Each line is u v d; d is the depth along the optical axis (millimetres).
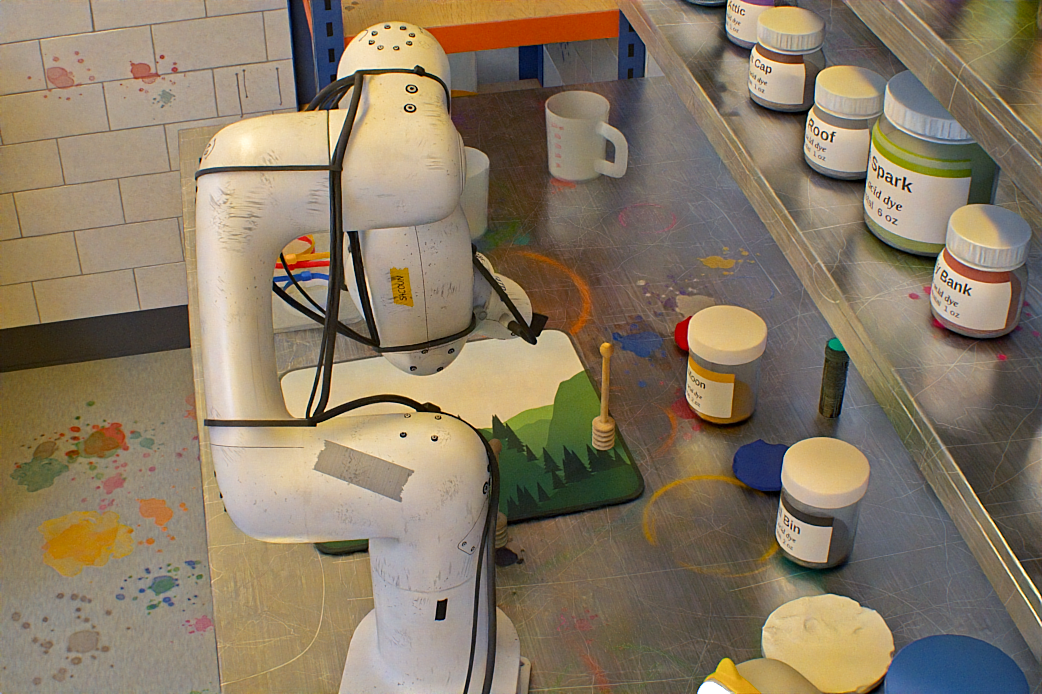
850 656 1168
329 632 1218
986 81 757
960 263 932
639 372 1488
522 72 2827
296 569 1277
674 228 1698
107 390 2951
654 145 1851
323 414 963
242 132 974
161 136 2781
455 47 2049
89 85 2693
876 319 968
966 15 823
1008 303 931
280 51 2734
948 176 982
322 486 958
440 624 1030
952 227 929
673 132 1878
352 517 966
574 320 1560
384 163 968
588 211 1730
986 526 819
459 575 1010
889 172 1005
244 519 968
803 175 1116
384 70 1005
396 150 969
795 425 1418
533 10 2064
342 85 1009
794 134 1167
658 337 1533
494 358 1504
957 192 989
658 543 1295
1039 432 873
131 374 2992
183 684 2342
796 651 1174
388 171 969
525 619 1227
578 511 1330
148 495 2702
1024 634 785
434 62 1024
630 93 1964
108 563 2562
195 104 2759
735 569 1267
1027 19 820
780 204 1085
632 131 1881
